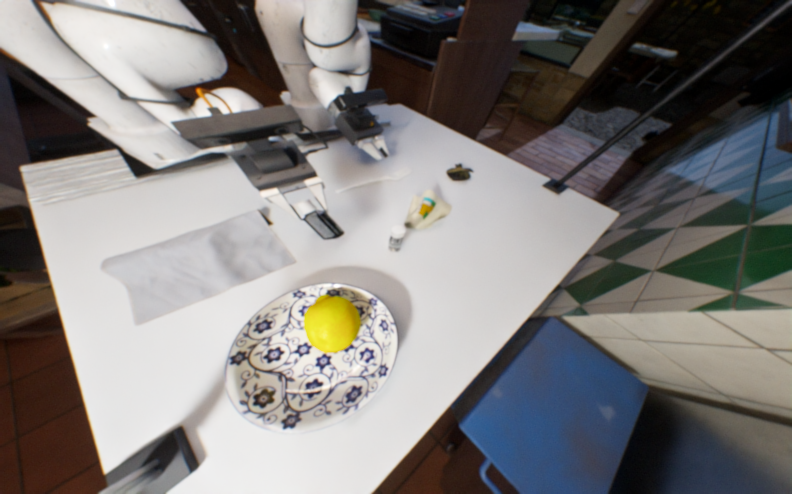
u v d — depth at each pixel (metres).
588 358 0.461
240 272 0.347
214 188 0.457
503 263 0.425
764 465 0.293
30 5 0.262
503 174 0.621
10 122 0.611
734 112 1.654
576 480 0.343
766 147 0.671
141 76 0.218
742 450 0.316
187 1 2.384
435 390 0.283
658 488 0.335
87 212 0.386
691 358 0.366
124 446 0.223
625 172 2.171
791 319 0.244
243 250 0.373
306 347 0.289
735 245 0.376
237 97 0.272
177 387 0.256
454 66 0.955
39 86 0.938
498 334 0.338
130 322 0.290
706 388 0.386
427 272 0.392
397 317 0.336
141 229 0.378
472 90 1.164
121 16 0.187
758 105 1.319
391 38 1.011
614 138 0.444
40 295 0.701
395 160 0.601
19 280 0.573
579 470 0.350
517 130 2.489
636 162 2.339
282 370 0.268
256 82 2.464
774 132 0.741
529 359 0.446
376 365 0.273
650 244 0.582
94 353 0.266
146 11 0.190
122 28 0.191
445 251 0.426
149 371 0.262
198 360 0.274
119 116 0.370
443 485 0.602
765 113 1.043
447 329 0.334
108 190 0.422
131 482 0.190
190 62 0.225
